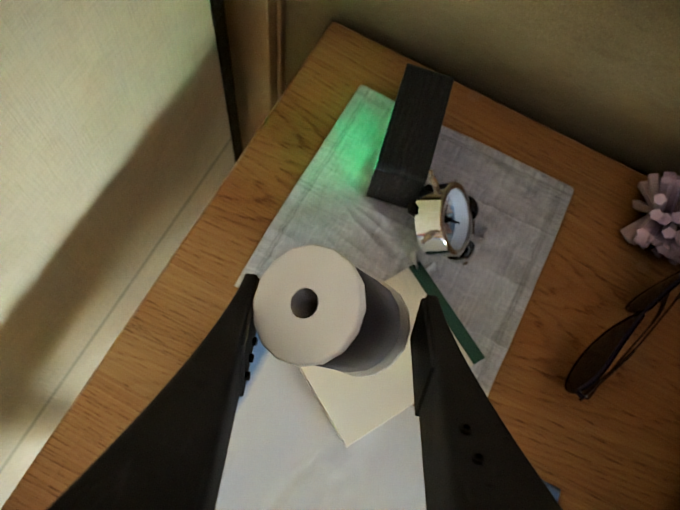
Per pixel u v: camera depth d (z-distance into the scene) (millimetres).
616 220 500
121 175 508
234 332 149
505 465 126
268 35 590
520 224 490
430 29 517
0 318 444
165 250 697
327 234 471
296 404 424
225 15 537
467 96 528
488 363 448
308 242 466
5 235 399
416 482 414
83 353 622
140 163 530
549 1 435
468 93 529
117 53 416
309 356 149
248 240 464
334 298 150
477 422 135
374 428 415
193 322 439
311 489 406
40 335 515
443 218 417
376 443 420
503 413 438
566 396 446
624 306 475
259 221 471
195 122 597
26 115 360
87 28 373
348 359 159
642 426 444
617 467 432
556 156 516
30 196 404
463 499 118
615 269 485
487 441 131
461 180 498
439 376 146
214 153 689
